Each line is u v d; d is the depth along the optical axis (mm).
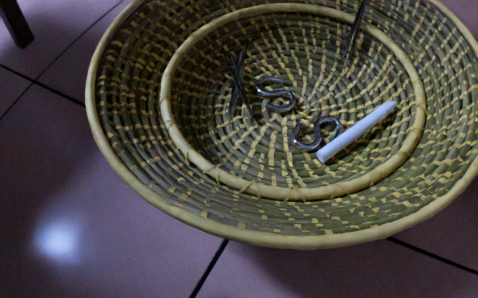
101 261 354
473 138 286
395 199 270
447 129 325
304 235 241
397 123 398
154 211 387
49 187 410
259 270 343
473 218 354
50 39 600
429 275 324
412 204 256
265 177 384
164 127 373
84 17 630
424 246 342
